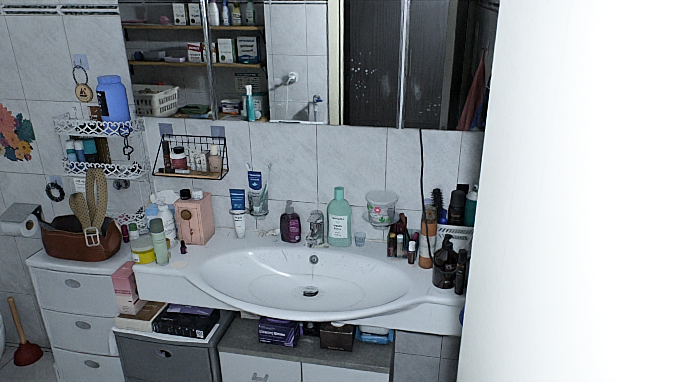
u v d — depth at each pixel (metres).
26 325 2.530
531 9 0.295
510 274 0.325
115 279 1.709
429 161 1.703
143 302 1.803
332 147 1.750
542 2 0.276
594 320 0.200
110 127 1.860
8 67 1.973
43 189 2.174
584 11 0.219
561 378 0.233
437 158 1.694
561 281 0.237
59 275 1.830
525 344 0.289
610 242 0.189
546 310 0.256
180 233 1.816
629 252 0.174
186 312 1.752
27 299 2.456
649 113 0.164
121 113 1.857
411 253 1.676
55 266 1.812
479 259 0.422
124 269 1.741
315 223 1.780
